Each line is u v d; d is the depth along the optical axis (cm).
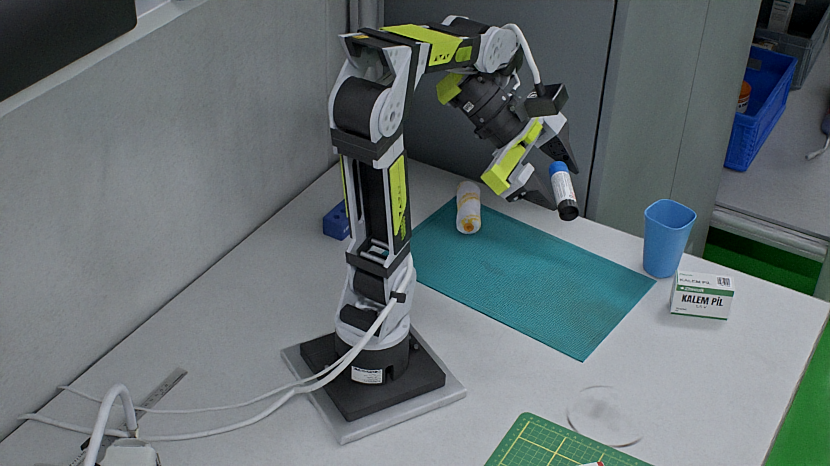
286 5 159.9
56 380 141.9
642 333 153.8
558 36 165.9
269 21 157.5
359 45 117.6
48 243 132.3
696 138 228.8
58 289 136.5
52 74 77.5
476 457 134.8
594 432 138.6
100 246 140.9
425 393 141.3
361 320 136.4
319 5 167.6
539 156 178.8
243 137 161.2
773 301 160.1
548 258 166.4
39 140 125.5
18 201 125.7
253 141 163.8
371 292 135.9
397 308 136.7
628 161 186.1
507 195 141.0
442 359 148.5
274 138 168.6
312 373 143.7
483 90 141.1
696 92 214.7
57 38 75.0
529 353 149.9
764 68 316.7
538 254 167.1
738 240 304.4
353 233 133.3
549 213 176.1
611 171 178.6
